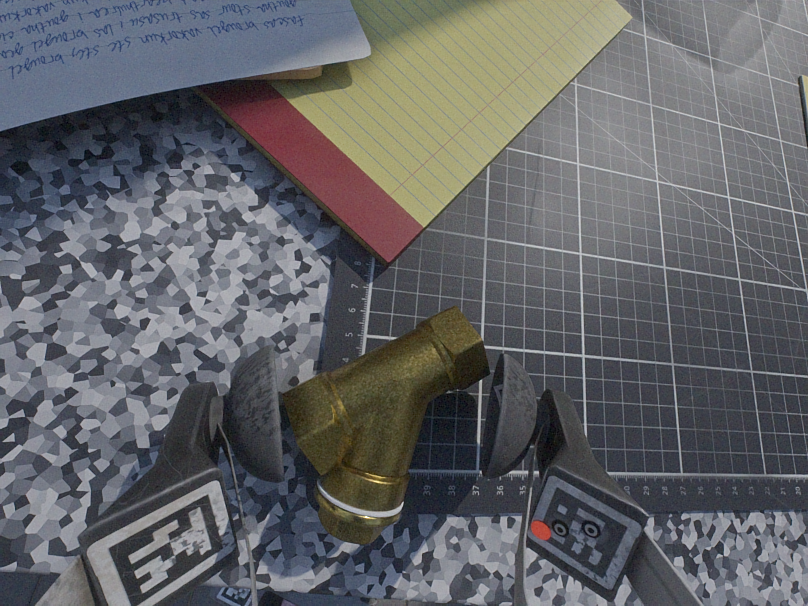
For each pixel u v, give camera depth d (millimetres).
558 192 151
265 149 116
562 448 74
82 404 101
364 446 88
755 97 195
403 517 114
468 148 135
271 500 106
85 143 114
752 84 197
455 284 131
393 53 136
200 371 109
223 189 122
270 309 117
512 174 147
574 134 160
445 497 115
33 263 105
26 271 104
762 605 137
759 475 145
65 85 102
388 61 135
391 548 111
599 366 138
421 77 137
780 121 196
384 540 111
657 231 159
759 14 212
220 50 112
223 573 100
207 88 116
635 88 175
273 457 74
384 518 86
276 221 124
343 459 89
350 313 120
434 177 129
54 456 97
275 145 117
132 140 118
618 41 179
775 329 164
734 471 143
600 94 168
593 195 155
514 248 140
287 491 108
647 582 59
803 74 210
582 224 150
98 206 112
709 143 179
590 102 166
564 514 67
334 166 121
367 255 126
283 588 103
